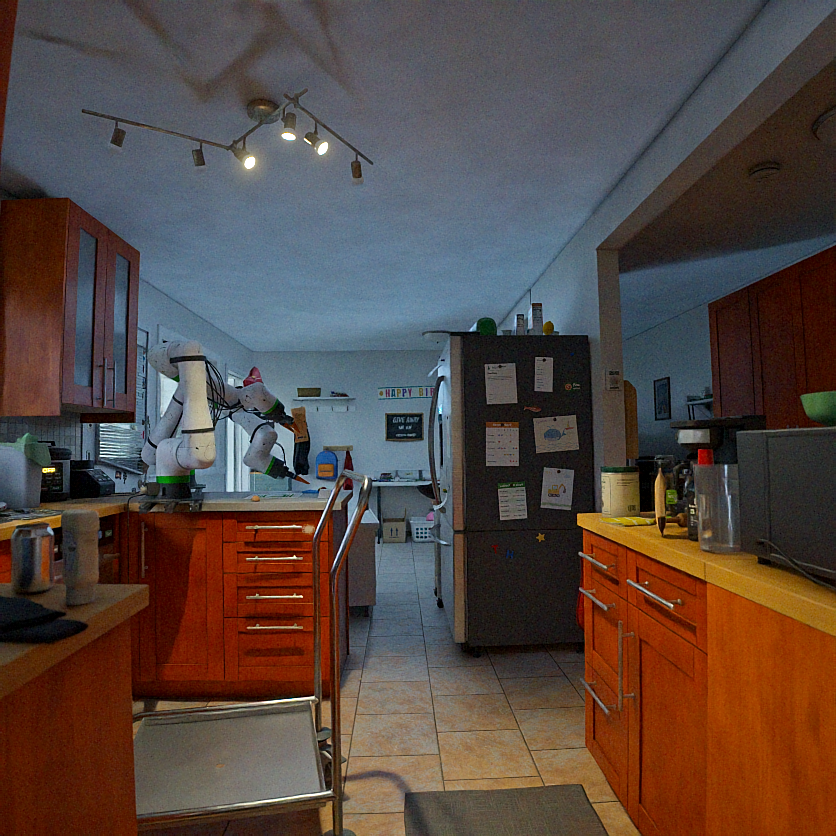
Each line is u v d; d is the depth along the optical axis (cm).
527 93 195.2
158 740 162.8
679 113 202.6
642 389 634.1
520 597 300.7
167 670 245.5
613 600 164.4
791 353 298.8
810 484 90.6
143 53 168.9
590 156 239.8
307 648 248.9
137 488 397.7
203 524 249.8
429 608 397.3
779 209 291.9
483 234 331.7
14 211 253.2
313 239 335.8
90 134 213.2
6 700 62.6
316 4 152.1
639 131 219.2
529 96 197.0
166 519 249.4
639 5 152.4
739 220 308.2
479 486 303.4
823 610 78.0
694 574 115.3
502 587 300.7
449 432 312.3
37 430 282.2
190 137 205.6
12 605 77.1
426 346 707.8
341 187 267.9
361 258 372.0
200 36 162.9
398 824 164.6
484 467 304.0
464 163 246.2
